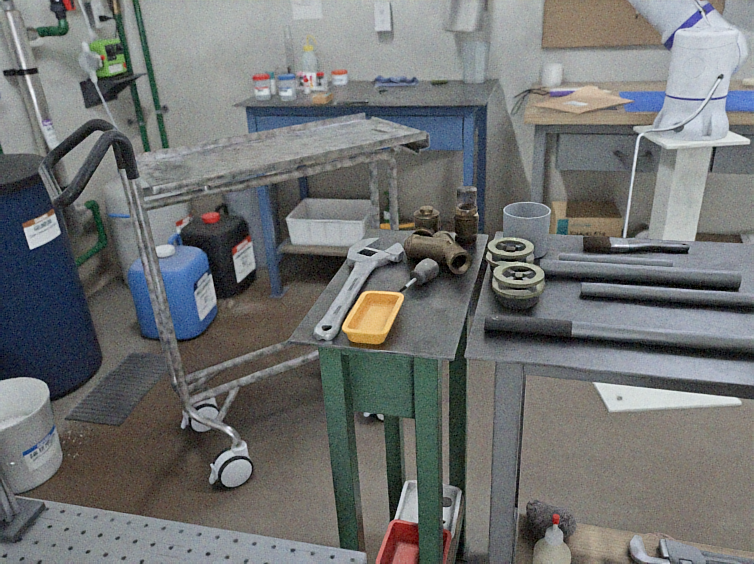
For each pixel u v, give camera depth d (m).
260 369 2.376
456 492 1.463
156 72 3.146
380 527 1.674
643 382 0.834
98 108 2.980
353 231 2.783
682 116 1.764
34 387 1.954
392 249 1.169
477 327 0.917
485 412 2.075
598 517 1.664
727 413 2.004
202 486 1.846
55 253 2.140
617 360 0.823
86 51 2.717
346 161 1.756
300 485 1.827
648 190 2.760
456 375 1.331
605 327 0.857
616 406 2.046
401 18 2.717
